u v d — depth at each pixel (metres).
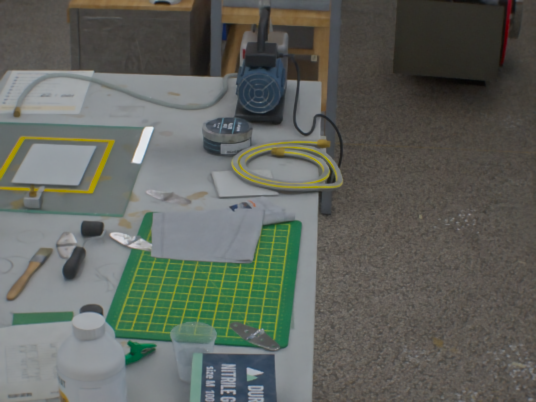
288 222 2.287
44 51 5.821
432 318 3.650
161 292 2.037
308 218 2.313
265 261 2.146
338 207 4.332
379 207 4.340
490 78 5.183
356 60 5.799
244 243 2.188
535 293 3.799
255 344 1.898
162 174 2.478
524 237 4.152
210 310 1.988
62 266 2.115
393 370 3.387
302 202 2.376
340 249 4.042
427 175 4.604
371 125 5.048
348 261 3.967
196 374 1.707
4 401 1.736
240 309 1.994
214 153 2.573
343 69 5.675
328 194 4.242
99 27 4.026
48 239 2.206
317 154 2.575
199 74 4.421
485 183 4.552
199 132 2.685
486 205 4.377
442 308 3.705
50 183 2.410
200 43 4.401
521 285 3.844
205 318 1.965
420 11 5.104
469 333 3.574
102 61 4.078
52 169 2.472
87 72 3.025
